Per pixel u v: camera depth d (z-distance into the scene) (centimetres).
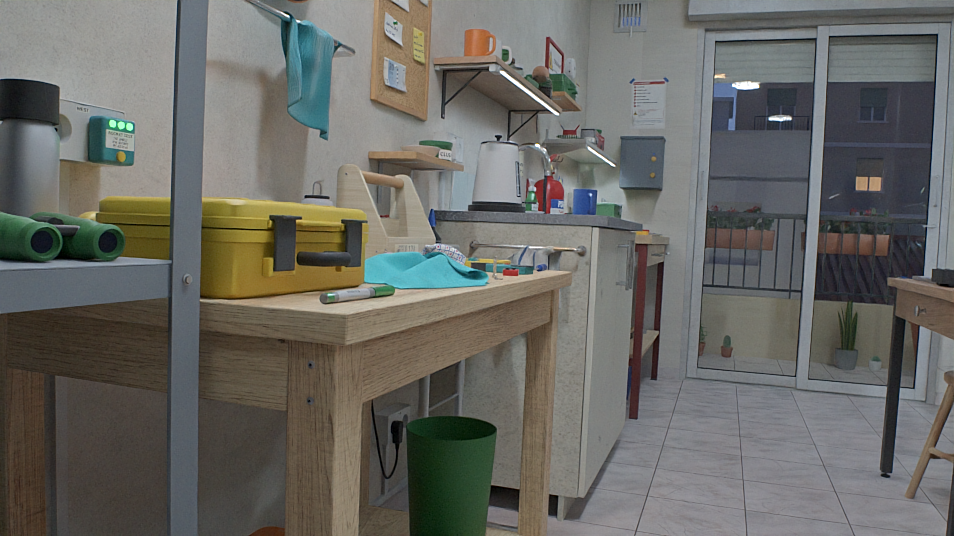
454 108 235.7
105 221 75.5
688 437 306.4
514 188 219.8
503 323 120.3
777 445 298.3
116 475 109.4
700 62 423.1
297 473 69.2
